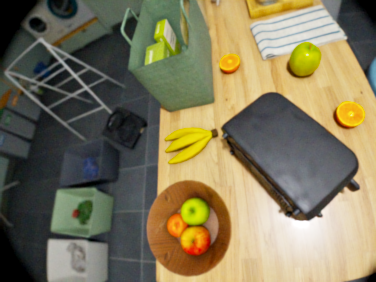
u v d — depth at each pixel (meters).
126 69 2.364
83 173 1.975
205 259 0.461
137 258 1.469
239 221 0.501
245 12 0.761
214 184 0.559
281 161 0.372
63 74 3.012
